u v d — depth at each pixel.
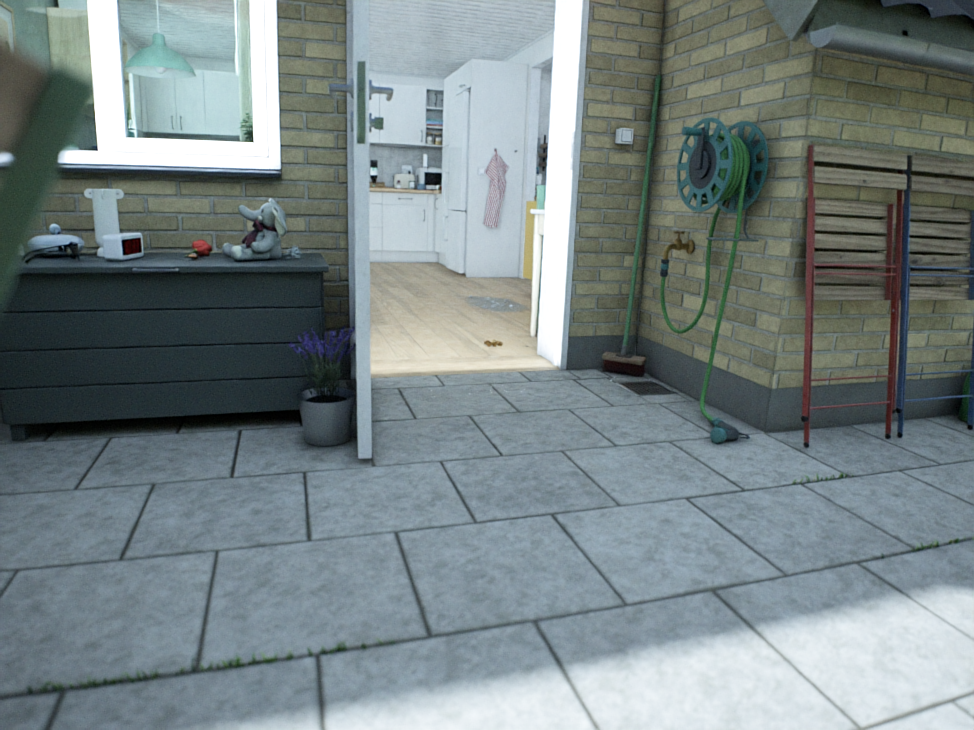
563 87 2.910
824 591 1.330
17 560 1.322
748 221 2.352
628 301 2.984
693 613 1.247
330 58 2.453
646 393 2.729
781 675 1.078
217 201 2.463
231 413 2.297
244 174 2.440
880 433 2.336
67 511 1.540
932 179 2.207
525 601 1.270
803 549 1.499
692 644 1.156
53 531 1.445
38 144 0.308
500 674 1.066
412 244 8.037
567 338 3.056
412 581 1.329
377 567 1.369
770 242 2.247
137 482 1.718
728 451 2.110
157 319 1.975
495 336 3.805
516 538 1.512
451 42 6.363
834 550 1.498
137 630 1.128
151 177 2.377
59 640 1.087
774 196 2.217
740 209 2.244
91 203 2.336
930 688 1.049
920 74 2.139
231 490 1.695
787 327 2.232
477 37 6.130
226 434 2.092
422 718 0.966
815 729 0.961
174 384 2.038
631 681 1.060
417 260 8.171
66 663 1.034
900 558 1.466
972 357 2.383
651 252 3.005
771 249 2.244
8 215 0.311
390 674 1.055
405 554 1.428
